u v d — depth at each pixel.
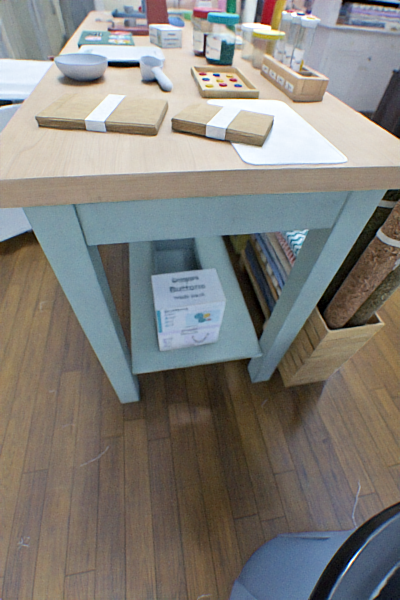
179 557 0.760
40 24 3.439
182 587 0.722
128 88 0.562
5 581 0.706
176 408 1.024
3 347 1.139
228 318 1.032
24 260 1.468
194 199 0.421
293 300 0.698
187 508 0.833
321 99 0.574
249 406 1.043
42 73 1.270
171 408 1.023
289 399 1.068
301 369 0.974
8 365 1.091
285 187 0.391
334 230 0.517
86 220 0.416
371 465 0.933
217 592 0.719
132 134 0.411
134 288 1.100
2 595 0.686
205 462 0.915
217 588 0.724
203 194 0.377
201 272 0.843
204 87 0.539
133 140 0.397
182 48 0.875
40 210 0.383
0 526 0.779
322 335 0.808
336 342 0.842
